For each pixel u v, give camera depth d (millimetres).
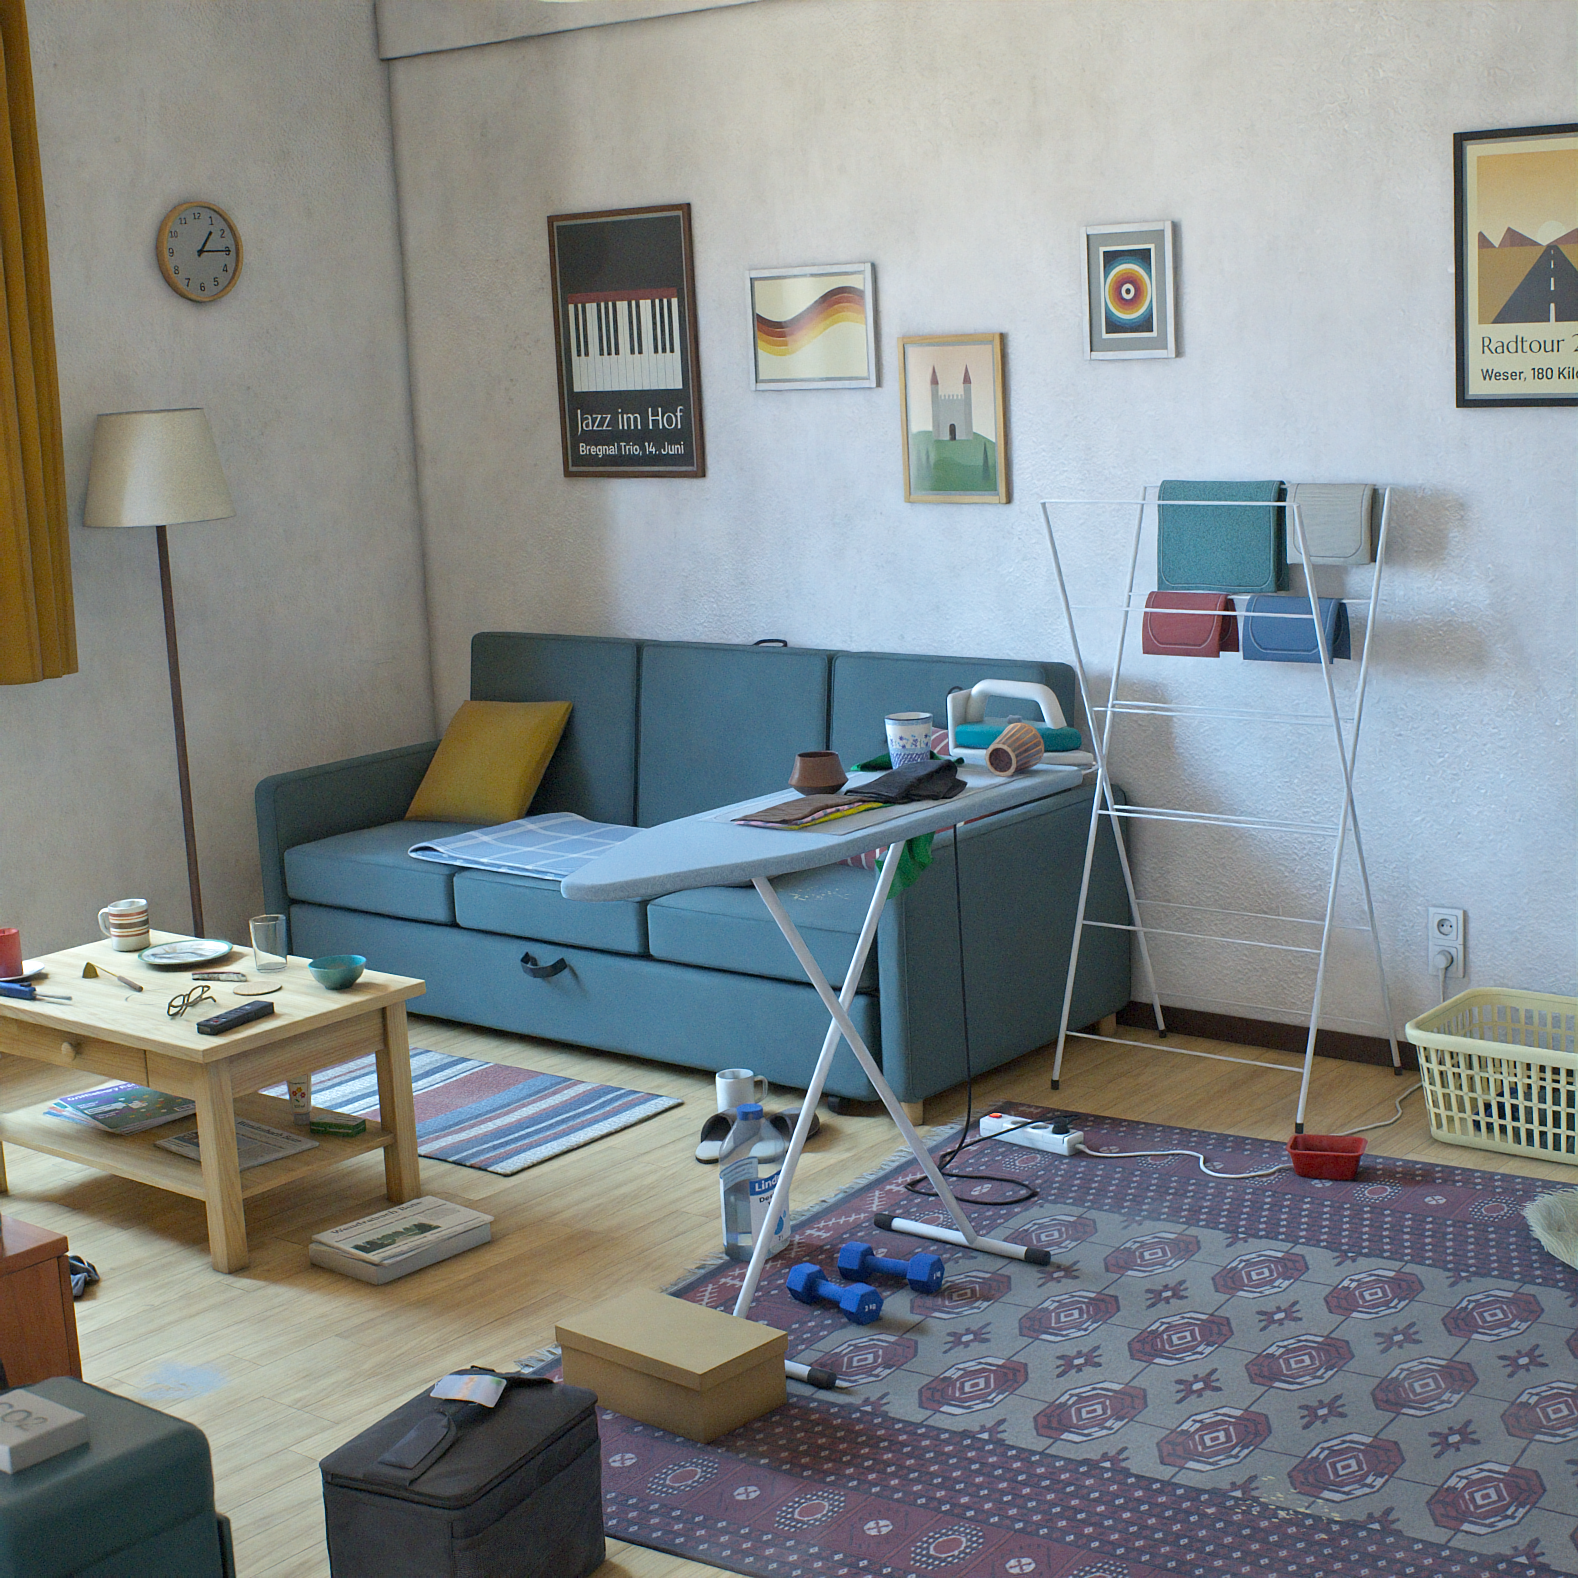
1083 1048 5850
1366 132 5249
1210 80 5455
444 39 6840
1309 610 5327
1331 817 5587
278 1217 4983
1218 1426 3837
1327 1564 3397
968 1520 3579
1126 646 5846
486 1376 3437
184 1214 5024
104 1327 4456
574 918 5826
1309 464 5469
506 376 6955
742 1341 3951
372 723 7191
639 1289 4186
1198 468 5644
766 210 6284
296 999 4877
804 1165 5142
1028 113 5758
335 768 6635
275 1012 4790
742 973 5588
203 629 6701
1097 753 5585
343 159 6941
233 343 6701
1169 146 5546
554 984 5917
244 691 6825
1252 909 5756
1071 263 5757
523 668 6790
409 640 7276
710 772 6403
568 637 6709
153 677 6587
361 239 7015
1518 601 5222
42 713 6330
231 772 6812
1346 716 5254
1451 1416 3824
